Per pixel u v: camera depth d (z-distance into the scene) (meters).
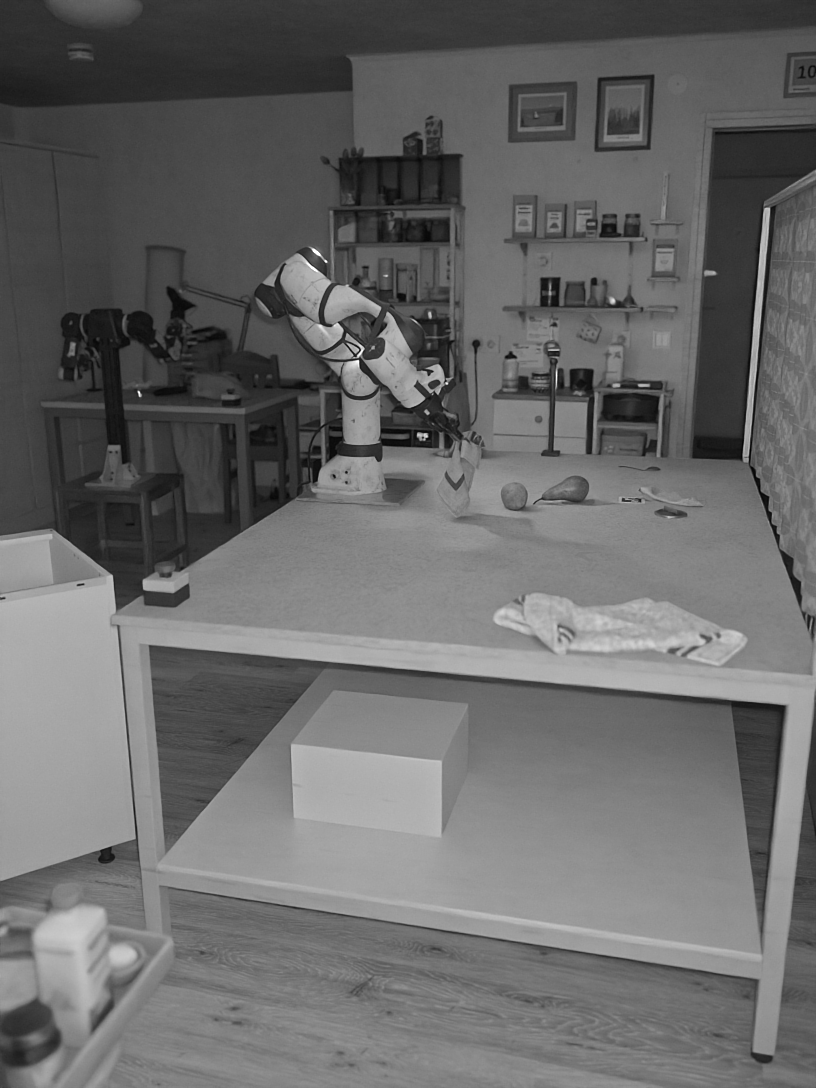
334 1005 2.047
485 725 2.746
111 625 2.357
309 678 3.645
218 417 4.723
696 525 2.610
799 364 2.387
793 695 1.695
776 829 1.765
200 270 6.222
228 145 5.969
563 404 4.479
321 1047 1.938
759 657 1.749
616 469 3.306
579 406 4.462
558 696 2.925
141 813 2.099
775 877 1.789
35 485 5.647
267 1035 1.969
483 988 2.092
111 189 6.243
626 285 4.637
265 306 2.722
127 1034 1.974
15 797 2.322
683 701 2.887
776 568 2.247
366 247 4.920
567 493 2.828
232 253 6.137
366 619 1.944
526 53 4.496
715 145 7.838
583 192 4.583
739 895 2.009
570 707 2.853
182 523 4.843
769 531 2.549
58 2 3.500
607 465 3.370
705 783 2.437
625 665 1.744
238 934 2.264
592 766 2.521
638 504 2.836
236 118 5.914
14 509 5.486
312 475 5.681
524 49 4.487
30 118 6.263
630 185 4.521
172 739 3.187
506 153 4.630
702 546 2.421
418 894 2.018
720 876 2.071
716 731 2.703
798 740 1.713
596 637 1.787
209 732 3.233
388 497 2.896
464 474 2.706
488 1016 2.015
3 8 3.780
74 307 5.882
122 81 5.338
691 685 1.734
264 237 6.056
